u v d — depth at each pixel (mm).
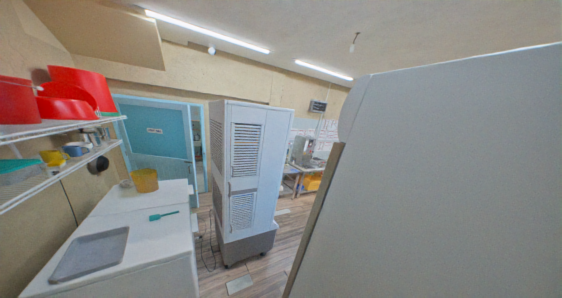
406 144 368
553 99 218
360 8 978
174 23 1396
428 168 339
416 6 915
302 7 1024
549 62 218
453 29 1077
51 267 786
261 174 1153
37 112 737
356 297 532
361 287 511
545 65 220
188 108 1835
